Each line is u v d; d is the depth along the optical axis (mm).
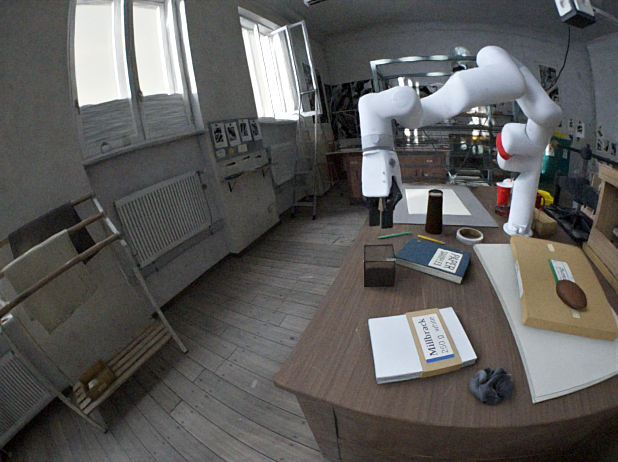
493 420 171
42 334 822
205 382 1212
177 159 2025
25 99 601
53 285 779
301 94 3411
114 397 1027
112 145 1404
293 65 3255
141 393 1098
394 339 360
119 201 1463
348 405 284
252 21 2604
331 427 393
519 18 1701
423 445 287
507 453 190
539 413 131
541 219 553
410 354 321
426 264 527
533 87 245
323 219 3379
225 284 2254
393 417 246
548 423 107
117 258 1333
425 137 4768
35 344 696
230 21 2101
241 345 1493
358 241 758
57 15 508
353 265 637
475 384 230
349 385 317
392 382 302
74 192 1100
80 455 521
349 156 3385
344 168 6199
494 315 342
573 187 565
